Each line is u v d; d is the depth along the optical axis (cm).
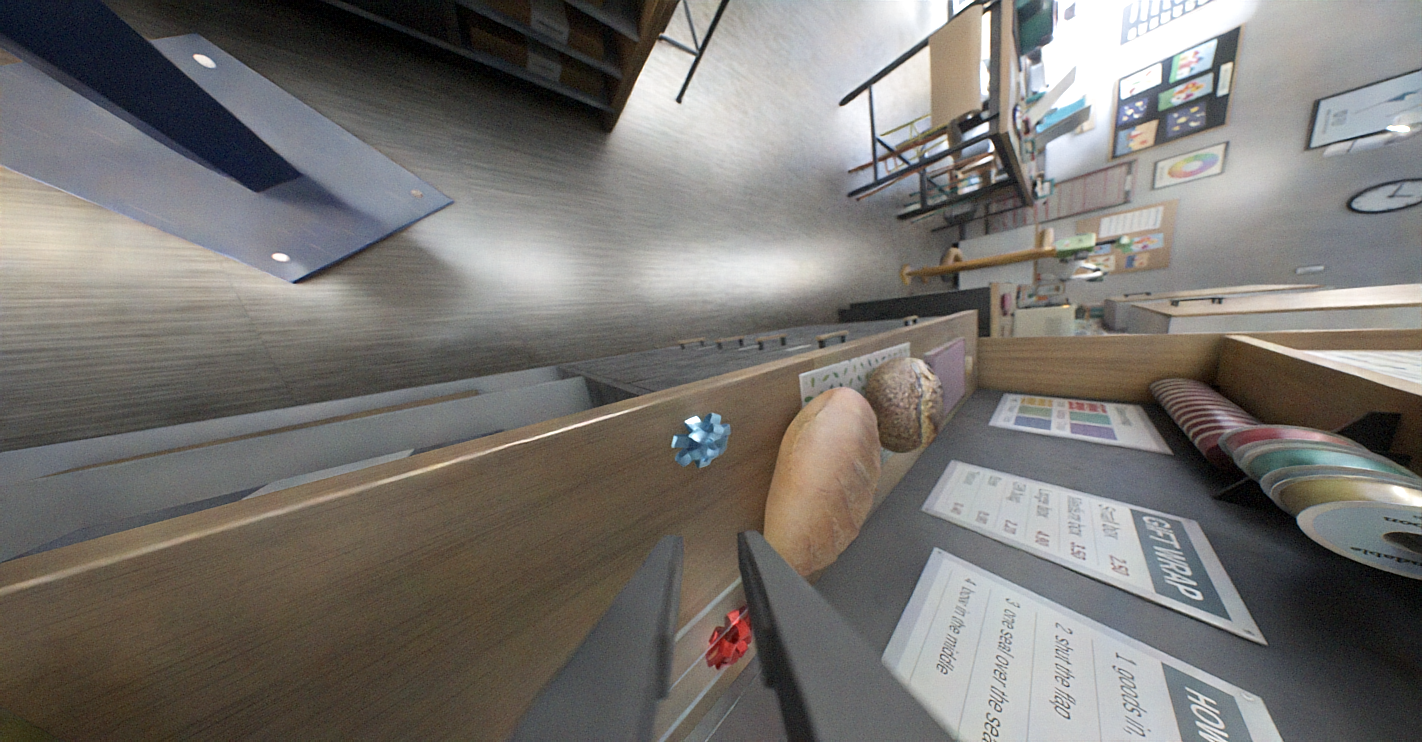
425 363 75.5
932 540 44.7
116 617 9.7
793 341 78.8
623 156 106.9
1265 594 32.4
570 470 18.8
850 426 29.4
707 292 135.0
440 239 76.4
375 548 13.5
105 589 9.6
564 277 95.8
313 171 62.4
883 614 34.8
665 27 109.1
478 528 15.9
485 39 69.0
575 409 55.0
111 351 50.4
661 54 115.1
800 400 35.6
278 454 34.0
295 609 12.1
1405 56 223.9
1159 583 34.4
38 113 45.5
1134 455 60.5
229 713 11.2
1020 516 47.0
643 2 67.1
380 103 68.8
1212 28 273.6
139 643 10.0
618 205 106.4
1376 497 26.0
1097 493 50.8
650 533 22.8
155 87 37.9
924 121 325.4
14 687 8.8
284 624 11.9
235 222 56.8
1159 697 25.1
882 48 246.7
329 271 65.0
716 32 132.2
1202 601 32.1
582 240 99.0
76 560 9.7
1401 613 29.4
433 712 15.0
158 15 51.8
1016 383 106.2
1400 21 222.2
